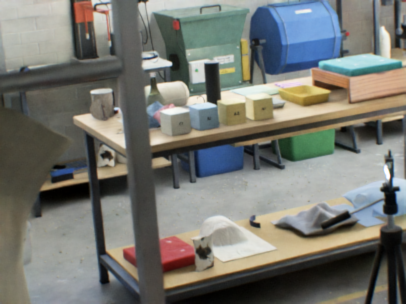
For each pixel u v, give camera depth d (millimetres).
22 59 6359
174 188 6360
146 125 1124
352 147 6899
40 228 5788
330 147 6852
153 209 1151
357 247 4680
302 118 4340
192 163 6420
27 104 6438
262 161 6837
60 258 5276
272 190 6169
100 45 6563
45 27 6377
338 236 4791
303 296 4551
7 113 1107
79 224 5806
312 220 4831
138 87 1109
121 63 1098
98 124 4500
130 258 4617
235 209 5859
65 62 6429
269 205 5884
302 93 4791
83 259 5235
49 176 6233
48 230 5742
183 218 5769
